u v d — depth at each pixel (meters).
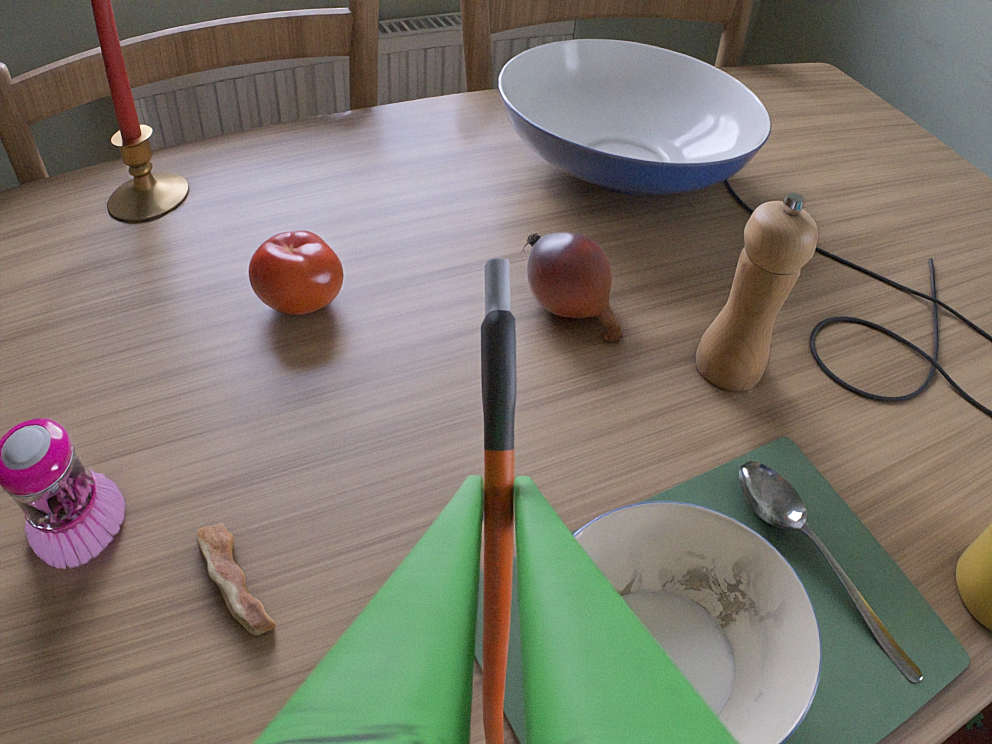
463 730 0.071
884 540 0.485
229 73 1.055
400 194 0.719
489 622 0.170
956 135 1.162
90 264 0.617
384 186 0.727
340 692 0.067
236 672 0.390
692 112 0.805
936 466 0.534
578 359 0.581
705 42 1.532
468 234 0.682
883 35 1.235
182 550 0.438
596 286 0.573
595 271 0.570
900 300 0.675
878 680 0.408
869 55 1.283
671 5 1.000
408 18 1.184
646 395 0.561
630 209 0.733
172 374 0.536
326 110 1.181
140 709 0.366
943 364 0.617
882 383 0.593
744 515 0.486
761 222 0.473
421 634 0.081
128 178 0.716
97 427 0.496
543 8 0.932
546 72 0.795
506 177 0.755
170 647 0.394
